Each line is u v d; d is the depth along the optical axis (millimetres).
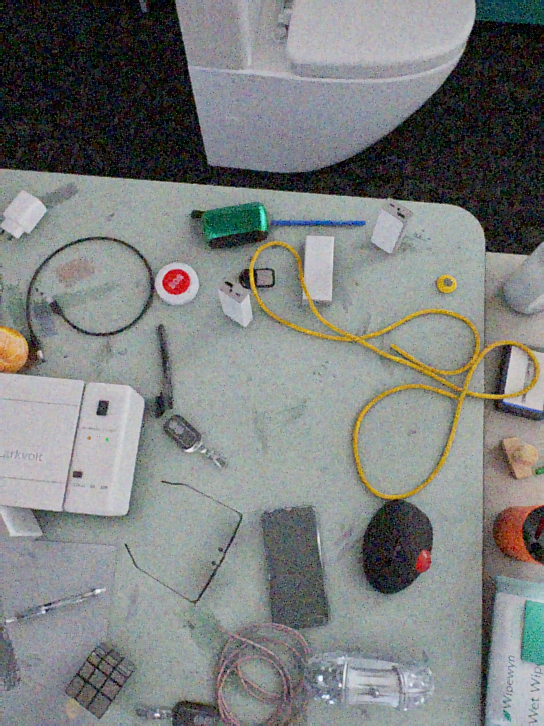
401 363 920
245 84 1420
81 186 1003
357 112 1481
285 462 885
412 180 1758
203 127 1602
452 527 859
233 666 809
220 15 1231
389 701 707
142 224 984
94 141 1802
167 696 808
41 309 948
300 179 1762
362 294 949
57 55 1881
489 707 786
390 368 919
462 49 1392
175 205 992
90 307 949
